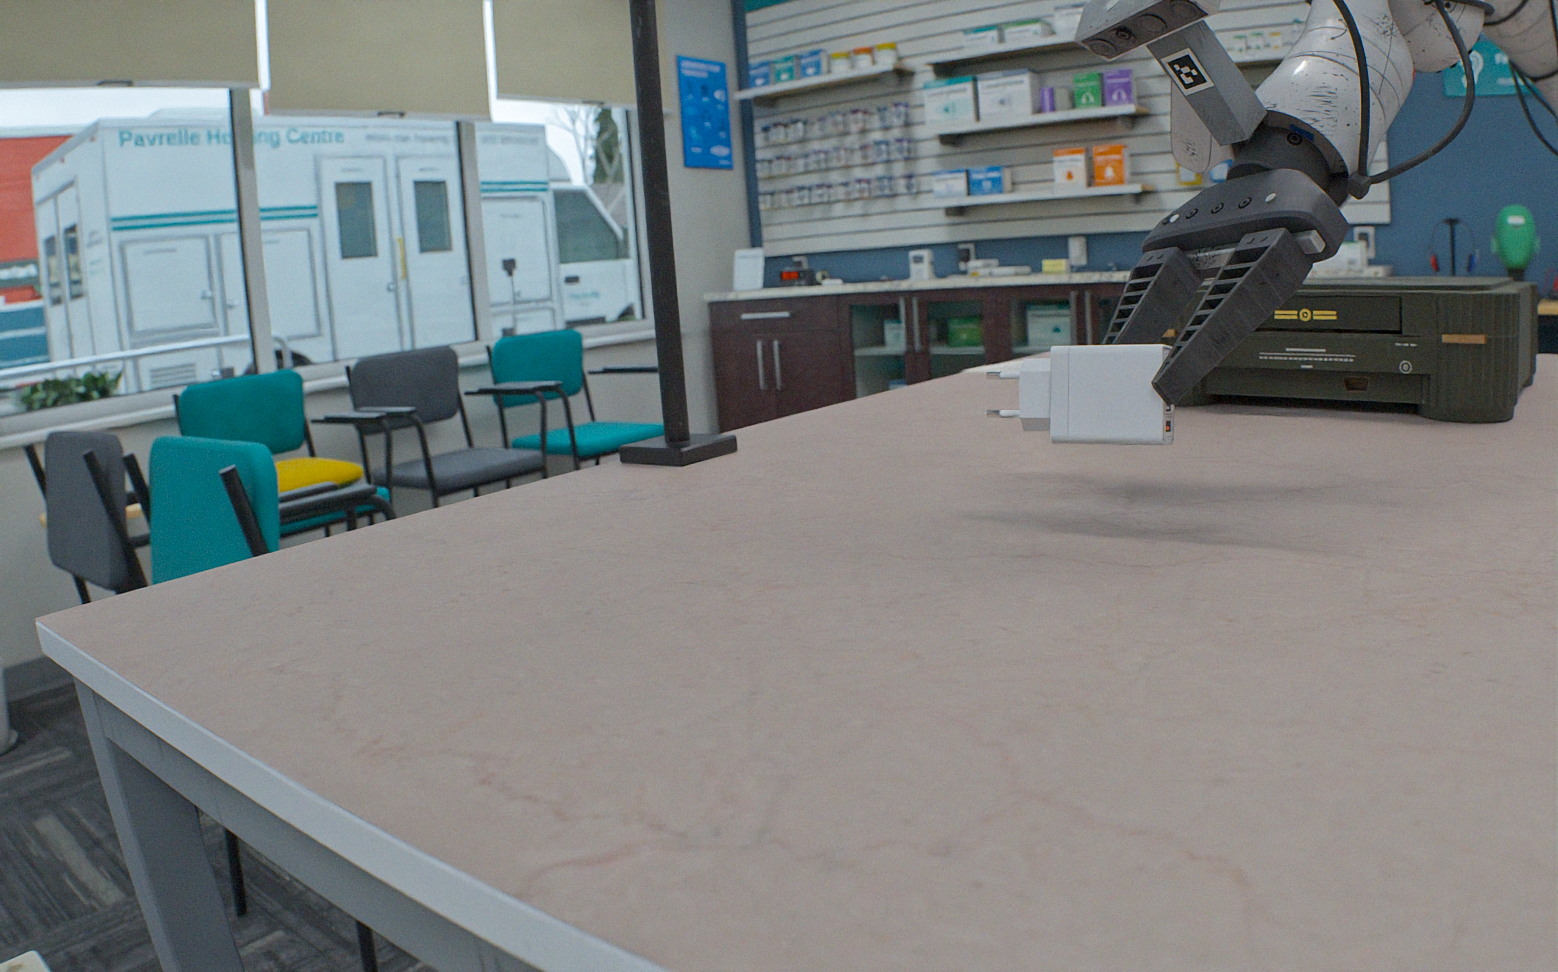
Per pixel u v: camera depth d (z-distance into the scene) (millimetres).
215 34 2932
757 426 861
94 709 422
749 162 5142
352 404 3366
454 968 251
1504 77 3083
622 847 224
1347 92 476
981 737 266
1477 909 163
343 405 3491
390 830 235
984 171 4249
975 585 394
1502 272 3250
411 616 406
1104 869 199
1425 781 211
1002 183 4216
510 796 251
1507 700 243
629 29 4415
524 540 523
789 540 484
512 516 583
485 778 261
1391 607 323
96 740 434
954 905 193
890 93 4581
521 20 3933
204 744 303
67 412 2813
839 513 530
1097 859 203
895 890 200
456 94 3725
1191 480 541
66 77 2565
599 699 311
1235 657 299
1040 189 4256
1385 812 202
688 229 4867
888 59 4393
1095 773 239
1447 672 267
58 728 2382
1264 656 297
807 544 475
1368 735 238
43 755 2211
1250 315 449
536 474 4227
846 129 4705
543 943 202
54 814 1910
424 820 239
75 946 1447
